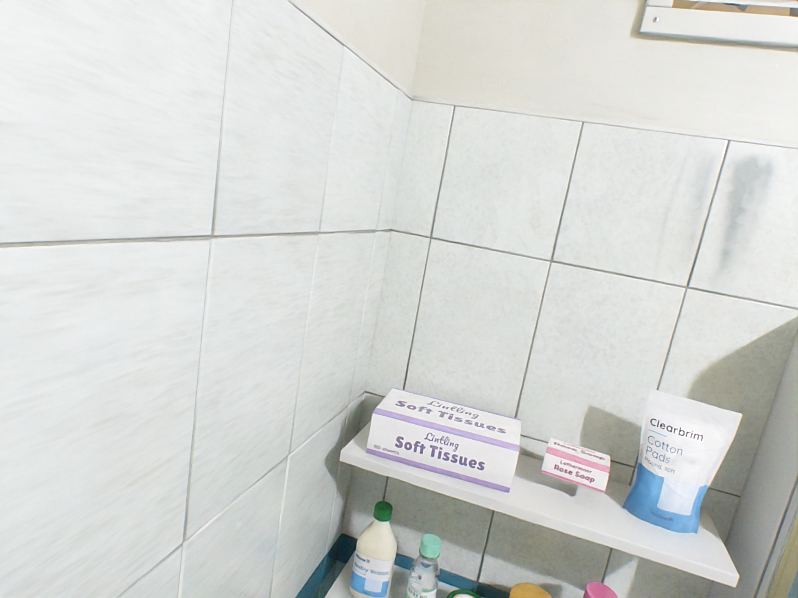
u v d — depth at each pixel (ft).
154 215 1.235
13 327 0.965
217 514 1.831
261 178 1.621
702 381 2.611
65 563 1.209
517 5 2.616
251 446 1.942
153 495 1.460
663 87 2.490
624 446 2.767
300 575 2.774
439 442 2.532
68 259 1.043
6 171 0.893
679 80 2.467
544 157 2.664
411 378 3.053
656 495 2.396
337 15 1.897
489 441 2.477
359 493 3.270
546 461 2.506
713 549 2.328
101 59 1.016
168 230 1.289
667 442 2.394
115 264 1.157
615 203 2.601
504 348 2.871
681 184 2.507
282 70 1.602
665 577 2.811
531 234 2.738
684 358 2.619
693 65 2.442
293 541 2.567
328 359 2.478
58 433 1.112
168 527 1.560
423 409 2.717
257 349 1.828
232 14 1.347
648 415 2.456
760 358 2.523
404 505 3.193
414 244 2.928
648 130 2.514
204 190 1.383
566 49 2.583
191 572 1.739
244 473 1.936
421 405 2.765
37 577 1.142
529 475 2.705
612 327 2.694
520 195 2.725
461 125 2.757
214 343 1.577
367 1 2.099
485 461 2.493
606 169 2.590
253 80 1.478
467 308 2.896
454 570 3.163
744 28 2.327
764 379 2.532
